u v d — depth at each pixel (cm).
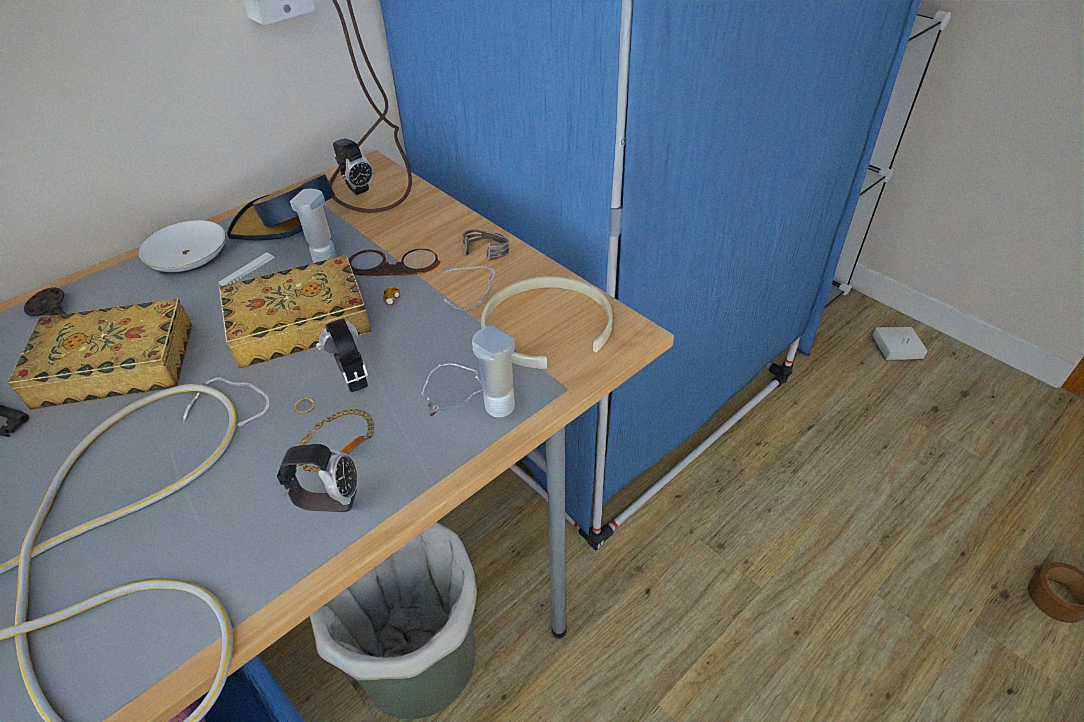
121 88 82.9
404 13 95.0
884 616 128.6
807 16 91.5
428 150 108.7
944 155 161.5
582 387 70.9
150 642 52.9
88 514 61.3
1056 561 135.6
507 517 145.8
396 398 70.4
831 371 173.8
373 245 89.7
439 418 68.3
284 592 55.7
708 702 118.6
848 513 144.5
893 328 179.8
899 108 159.3
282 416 69.0
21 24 73.6
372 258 87.7
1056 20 134.0
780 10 86.5
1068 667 121.2
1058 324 161.2
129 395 71.6
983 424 160.5
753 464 154.0
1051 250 154.6
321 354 75.3
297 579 56.3
